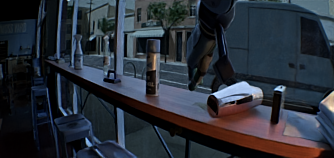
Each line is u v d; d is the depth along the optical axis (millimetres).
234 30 4446
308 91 3149
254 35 4087
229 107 533
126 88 917
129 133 3140
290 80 3497
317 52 2916
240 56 4387
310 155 307
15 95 3910
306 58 3158
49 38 3814
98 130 3074
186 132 628
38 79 3413
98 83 988
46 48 4263
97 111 4024
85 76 1191
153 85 799
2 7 5124
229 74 228
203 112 618
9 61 5809
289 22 3408
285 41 3532
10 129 2036
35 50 7787
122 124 1553
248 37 4197
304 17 3095
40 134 2363
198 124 542
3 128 1921
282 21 3538
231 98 539
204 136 580
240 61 4396
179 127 640
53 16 3423
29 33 7272
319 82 2913
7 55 5942
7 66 6013
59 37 3117
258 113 601
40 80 3476
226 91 550
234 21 4424
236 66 4479
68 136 1089
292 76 3455
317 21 2837
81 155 854
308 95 3150
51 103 3906
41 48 5804
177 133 651
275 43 3721
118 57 1466
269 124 493
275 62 3755
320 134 354
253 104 605
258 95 620
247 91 578
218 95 531
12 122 2306
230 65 228
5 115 2421
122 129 1556
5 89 4211
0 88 4145
